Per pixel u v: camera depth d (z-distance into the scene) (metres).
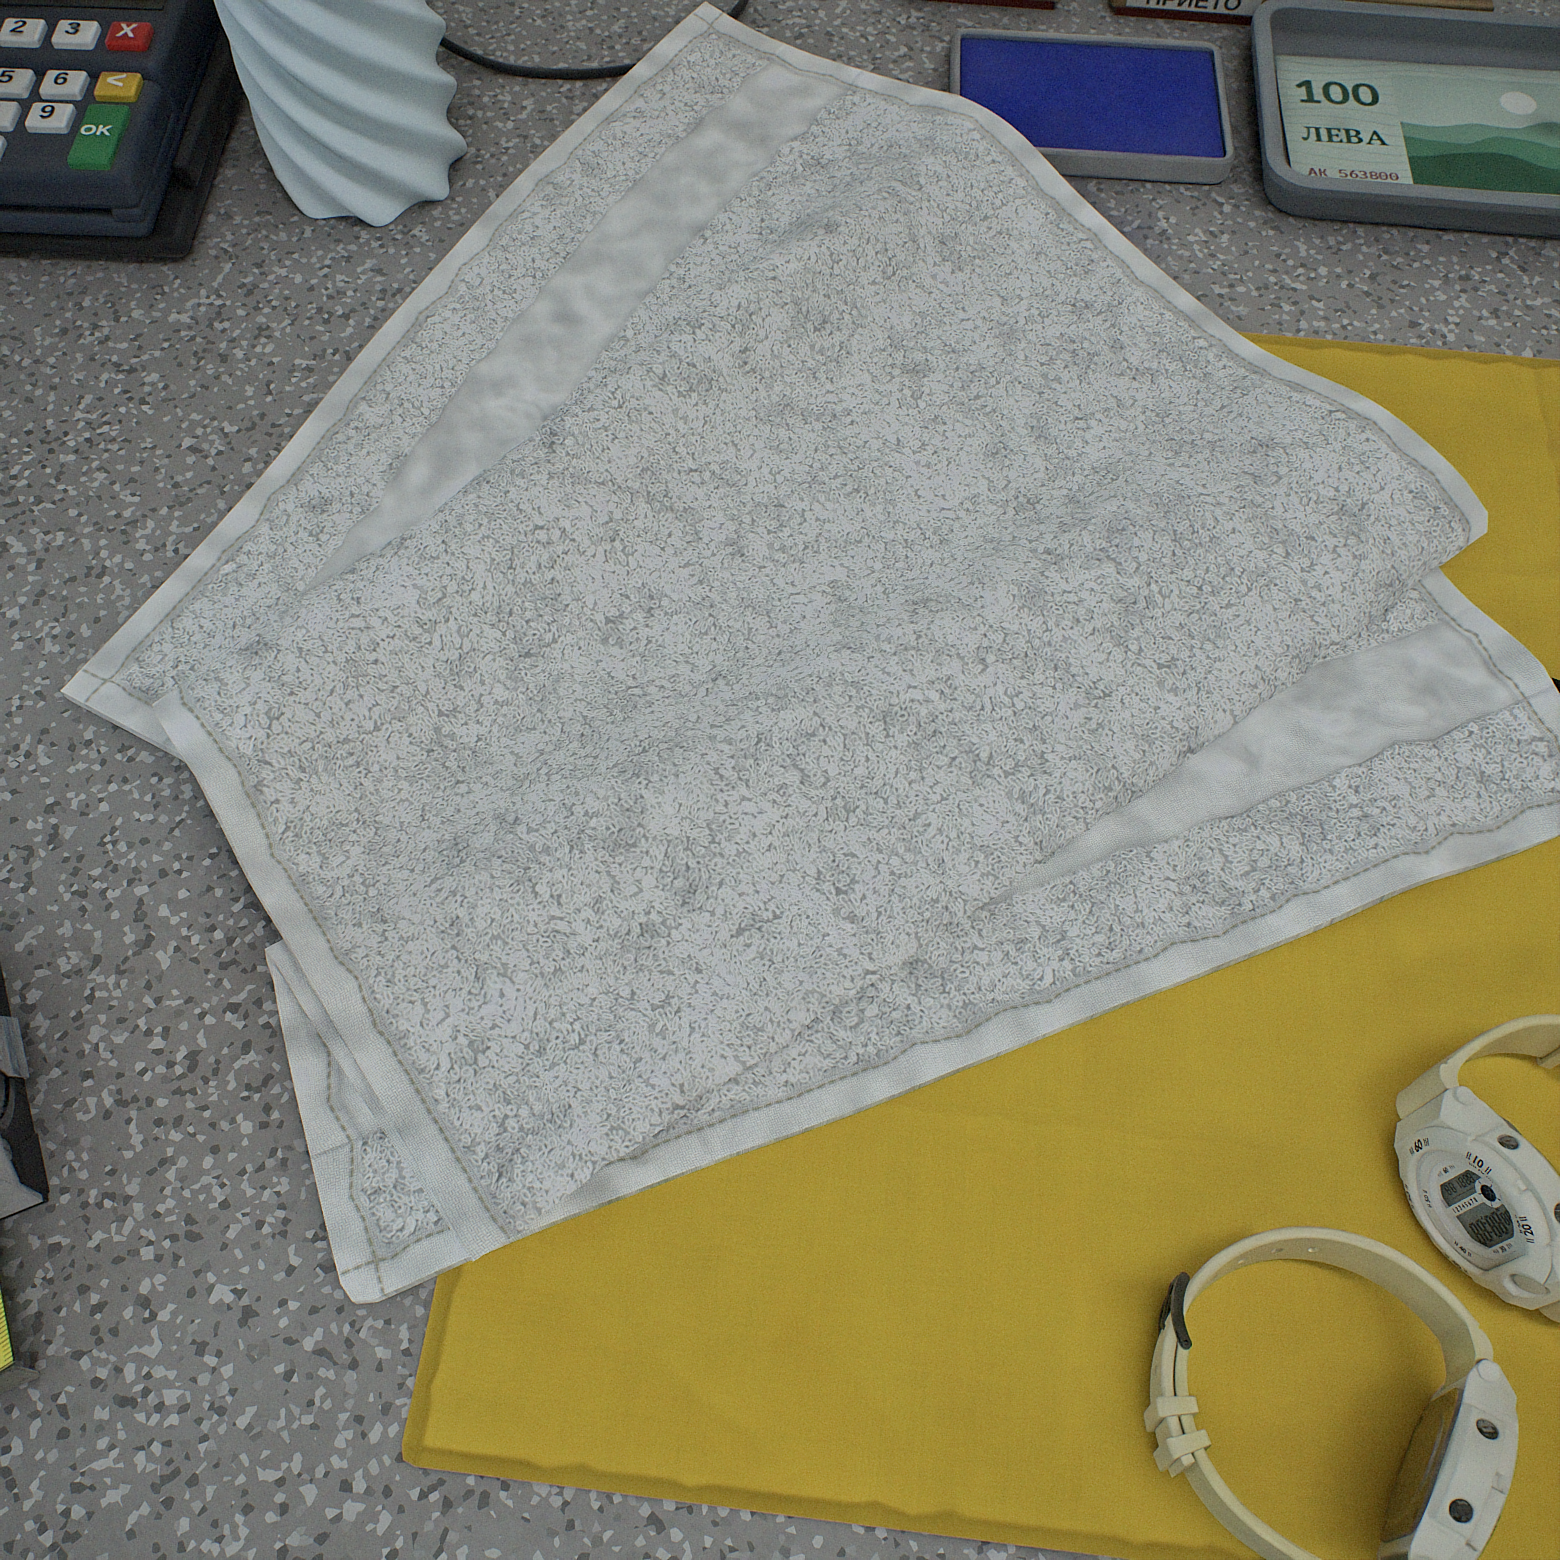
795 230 0.489
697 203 0.502
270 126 0.475
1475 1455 0.279
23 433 0.454
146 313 0.480
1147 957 0.366
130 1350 0.324
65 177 0.458
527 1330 0.326
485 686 0.400
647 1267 0.333
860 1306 0.330
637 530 0.425
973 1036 0.356
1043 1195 0.341
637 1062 0.344
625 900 0.361
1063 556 0.410
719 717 0.387
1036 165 0.501
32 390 0.463
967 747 0.384
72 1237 0.336
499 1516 0.309
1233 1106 0.353
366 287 0.487
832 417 0.454
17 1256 0.334
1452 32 0.540
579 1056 0.345
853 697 0.385
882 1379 0.322
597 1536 0.307
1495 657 0.403
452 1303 0.329
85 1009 0.363
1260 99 0.513
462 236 0.499
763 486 0.440
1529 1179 0.305
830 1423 0.318
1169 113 0.520
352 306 0.482
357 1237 0.333
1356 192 0.489
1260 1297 0.331
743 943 0.359
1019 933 0.370
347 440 0.449
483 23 0.556
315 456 0.445
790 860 0.369
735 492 0.439
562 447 0.421
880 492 0.439
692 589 0.421
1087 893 0.375
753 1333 0.327
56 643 0.416
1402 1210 0.341
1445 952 0.373
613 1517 0.309
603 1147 0.334
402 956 0.349
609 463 0.425
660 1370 0.323
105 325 0.477
